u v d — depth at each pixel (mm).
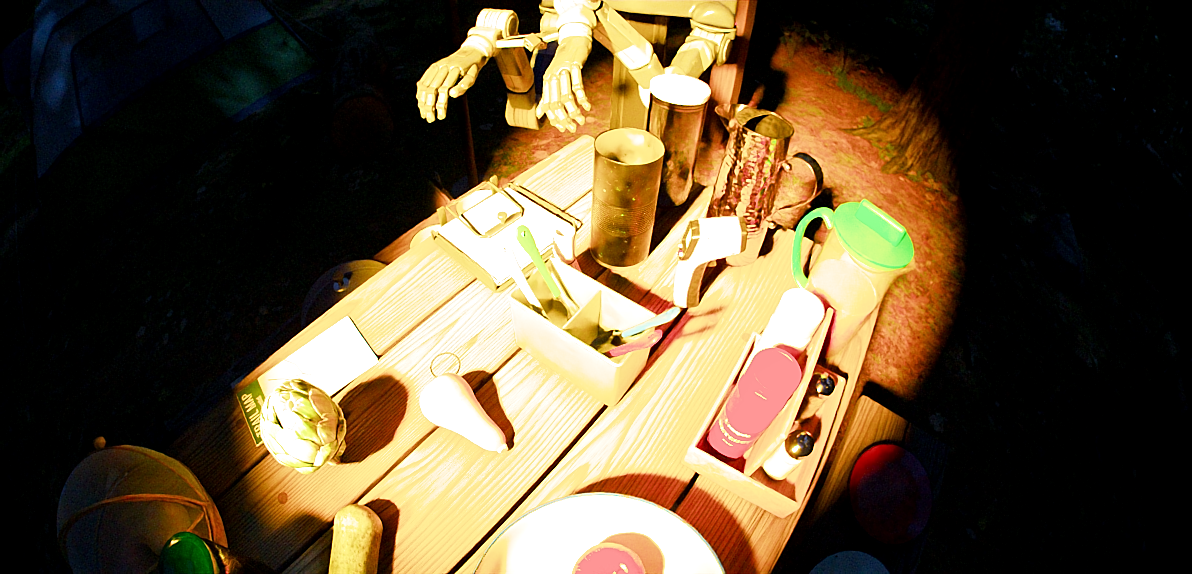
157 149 2247
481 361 606
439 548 428
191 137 2471
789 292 466
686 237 614
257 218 1855
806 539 691
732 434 457
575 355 534
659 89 693
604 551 381
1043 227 1981
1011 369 1402
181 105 2372
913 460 757
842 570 631
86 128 1689
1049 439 1136
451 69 707
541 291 616
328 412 419
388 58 3451
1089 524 808
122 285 1581
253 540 392
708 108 2379
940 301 1683
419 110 2699
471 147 1945
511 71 938
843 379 535
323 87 2270
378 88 2231
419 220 1948
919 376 1416
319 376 564
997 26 1589
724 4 1064
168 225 1923
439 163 2266
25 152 3593
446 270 722
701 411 562
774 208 2080
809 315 444
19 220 2047
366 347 605
